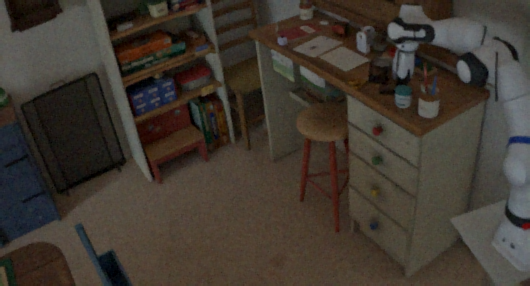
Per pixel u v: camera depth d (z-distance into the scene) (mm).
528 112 1248
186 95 3028
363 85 2019
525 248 1374
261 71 2770
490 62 1321
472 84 1365
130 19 2716
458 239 2420
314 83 2400
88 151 3206
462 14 1856
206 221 2803
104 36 2569
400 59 1854
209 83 3114
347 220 2671
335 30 2415
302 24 2618
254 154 3251
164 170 3233
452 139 1908
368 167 2170
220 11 3172
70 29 2745
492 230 1541
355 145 2192
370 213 2314
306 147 2557
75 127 3012
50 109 2880
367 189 2252
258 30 2619
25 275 1604
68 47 2793
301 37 2464
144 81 2950
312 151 3200
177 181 3124
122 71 2712
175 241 2703
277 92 2904
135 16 2741
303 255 2514
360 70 2133
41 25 2632
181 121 3193
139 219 2880
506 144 1929
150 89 2874
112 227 2849
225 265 2523
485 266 1428
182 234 2741
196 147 3302
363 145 2134
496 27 1728
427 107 1756
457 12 1875
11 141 2524
